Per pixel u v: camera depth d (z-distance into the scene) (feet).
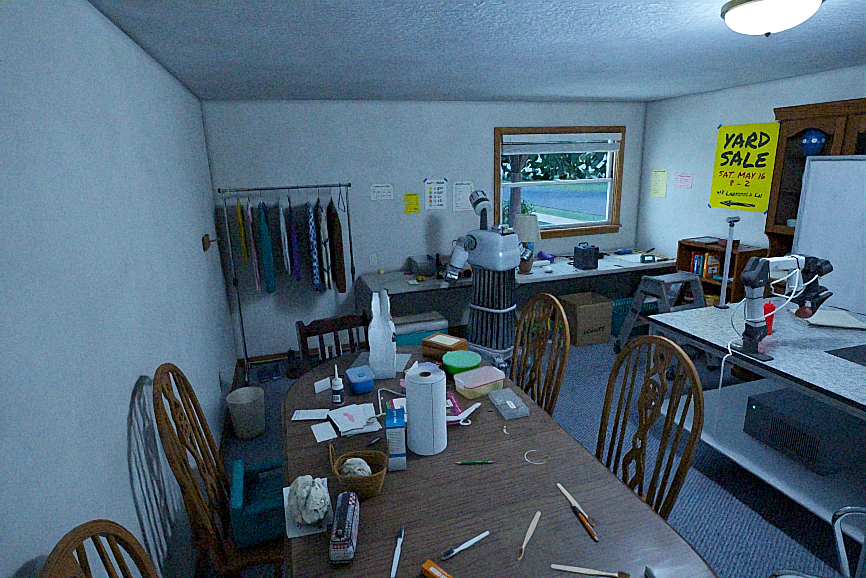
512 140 15.013
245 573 6.965
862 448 7.637
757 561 6.889
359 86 11.070
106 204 4.850
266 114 12.839
